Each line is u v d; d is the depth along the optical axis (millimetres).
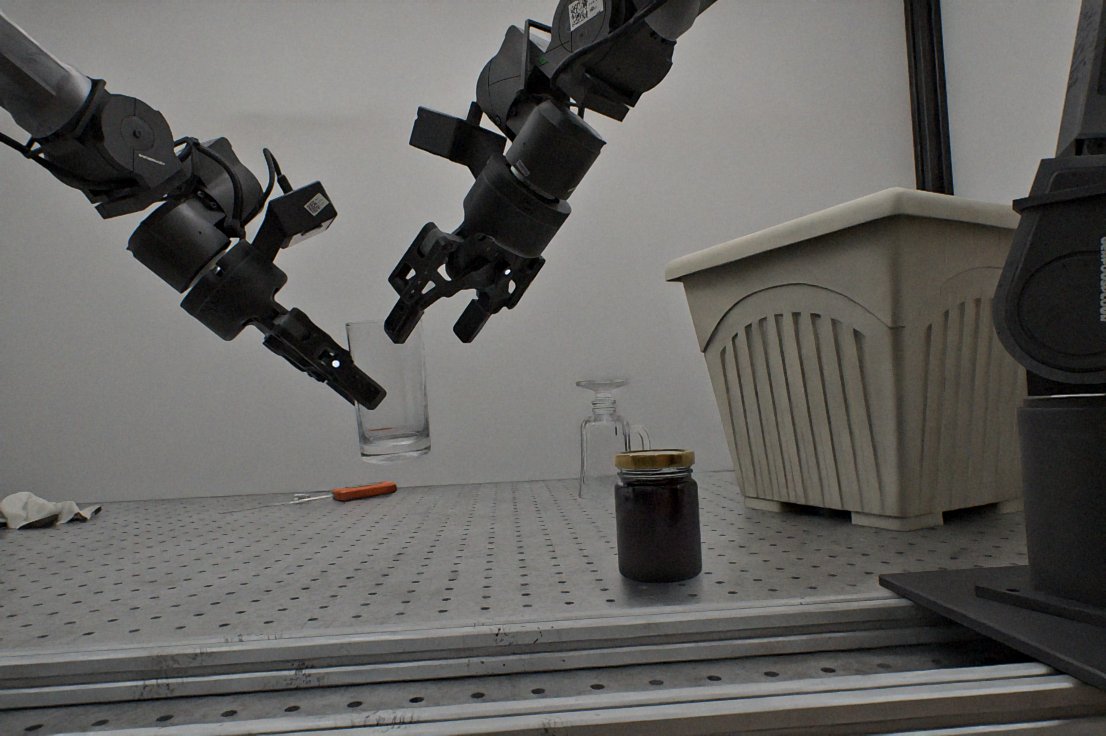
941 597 314
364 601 447
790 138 1182
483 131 569
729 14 1186
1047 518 293
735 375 739
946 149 1158
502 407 1124
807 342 648
